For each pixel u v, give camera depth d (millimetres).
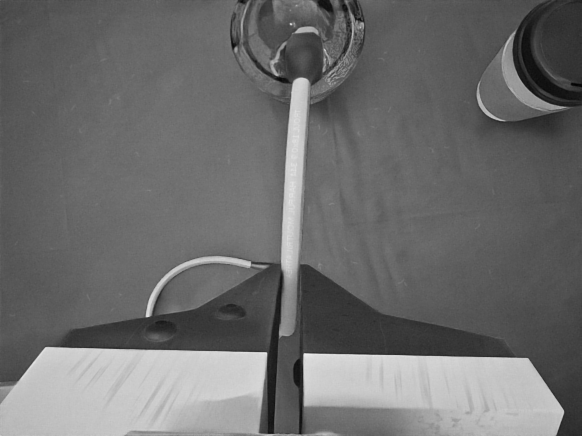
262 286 111
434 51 357
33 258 368
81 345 78
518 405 64
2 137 371
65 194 368
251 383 67
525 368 71
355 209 357
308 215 359
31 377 67
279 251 359
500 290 351
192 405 63
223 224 362
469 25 356
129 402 63
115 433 58
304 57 133
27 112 371
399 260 355
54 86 370
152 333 79
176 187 364
